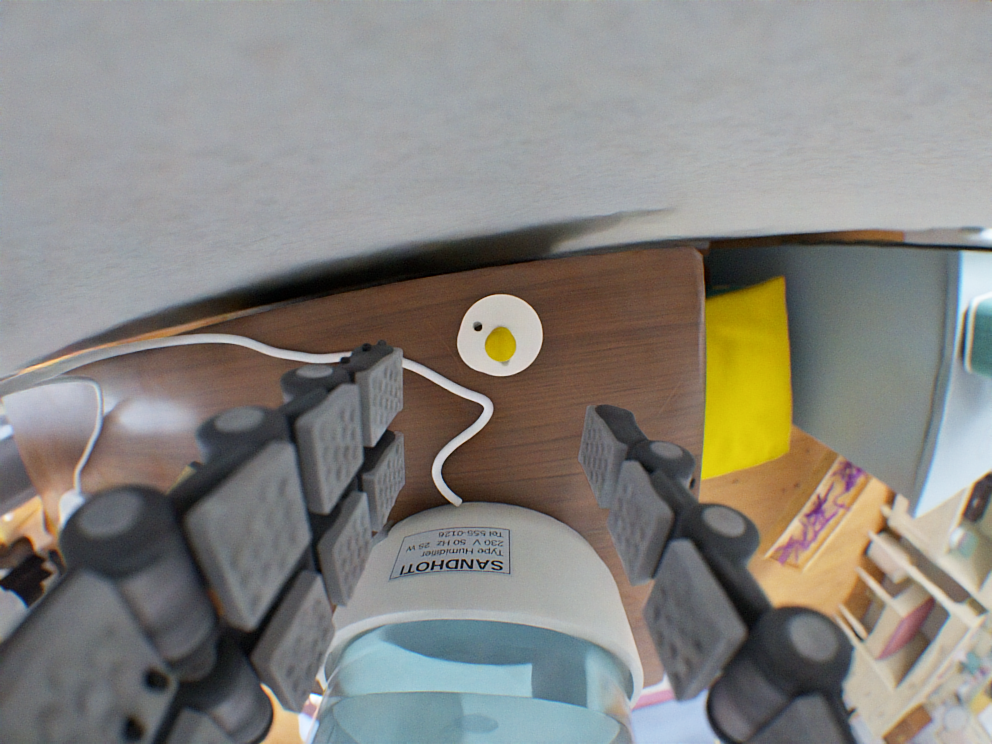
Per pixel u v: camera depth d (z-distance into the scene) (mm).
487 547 174
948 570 727
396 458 106
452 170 80
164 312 257
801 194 133
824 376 532
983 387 261
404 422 220
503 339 166
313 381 71
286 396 71
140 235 60
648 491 66
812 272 527
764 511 1195
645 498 64
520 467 225
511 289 199
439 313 203
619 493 75
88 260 59
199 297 228
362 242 172
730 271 809
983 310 211
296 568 56
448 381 209
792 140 62
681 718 847
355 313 204
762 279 686
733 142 68
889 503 1201
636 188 125
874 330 402
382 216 119
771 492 1173
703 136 65
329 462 59
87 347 364
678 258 192
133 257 73
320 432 57
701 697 884
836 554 1271
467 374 212
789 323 618
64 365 94
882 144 52
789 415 579
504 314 191
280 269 201
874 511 1210
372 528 92
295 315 205
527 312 192
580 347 206
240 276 183
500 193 114
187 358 214
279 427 52
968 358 240
